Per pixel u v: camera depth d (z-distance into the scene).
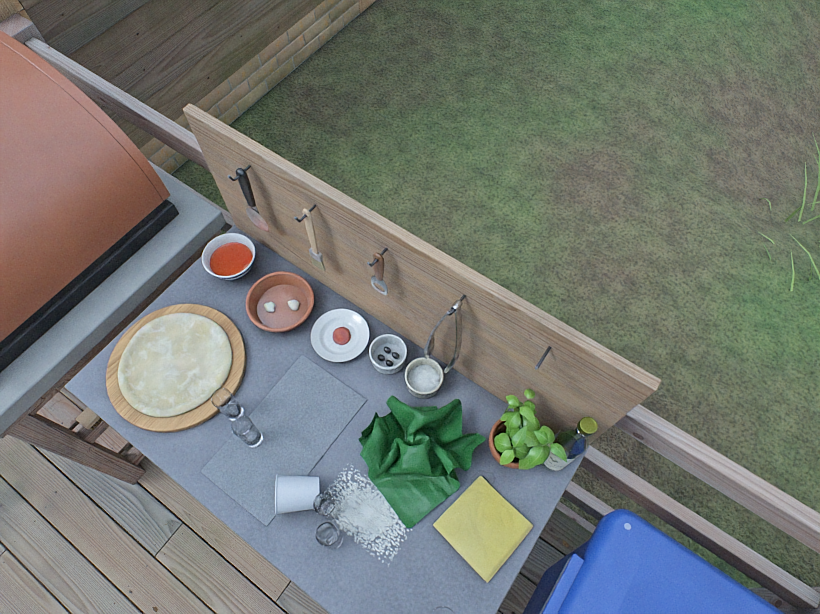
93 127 1.344
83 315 1.448
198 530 2.010
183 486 1.210
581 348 0.912
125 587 1.925
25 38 1.815
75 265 1.402
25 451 2.141
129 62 2.268
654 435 1.235
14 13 1.832
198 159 1.654
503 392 1.257
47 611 1.891
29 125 1.284
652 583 1.135
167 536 2.000
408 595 1.113
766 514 1.198
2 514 2.035
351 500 1.196
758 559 1.450
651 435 1.243
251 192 1.196
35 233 1.295
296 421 1.273
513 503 1.194
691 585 1.136
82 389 1.313
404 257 1.051
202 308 1.393
